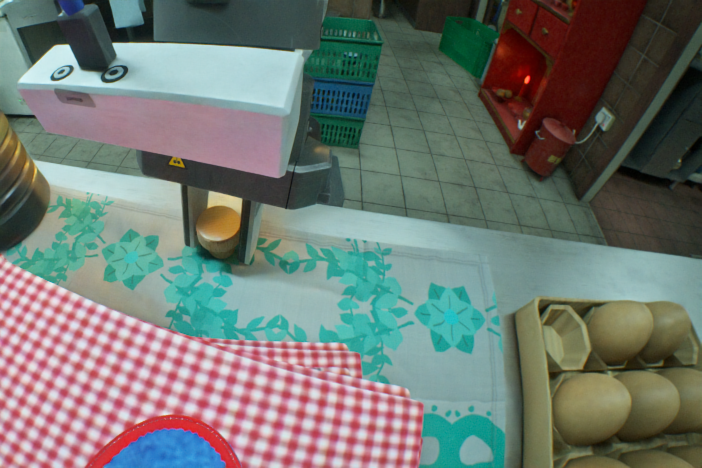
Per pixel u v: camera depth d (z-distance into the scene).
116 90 0.078
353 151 1.439
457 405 0.120
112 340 0.123
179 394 0.107
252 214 0.181
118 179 0.301
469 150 1.310
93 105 0.085
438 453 0.105
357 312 0.176
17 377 0.109
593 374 0.071
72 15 0.073
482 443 0.099
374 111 1.638
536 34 0.950
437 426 0.116
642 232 0.663
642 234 0.657
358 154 1.420
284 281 0.202
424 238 0.202
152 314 0.200
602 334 0.085
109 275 0.226
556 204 0.962
